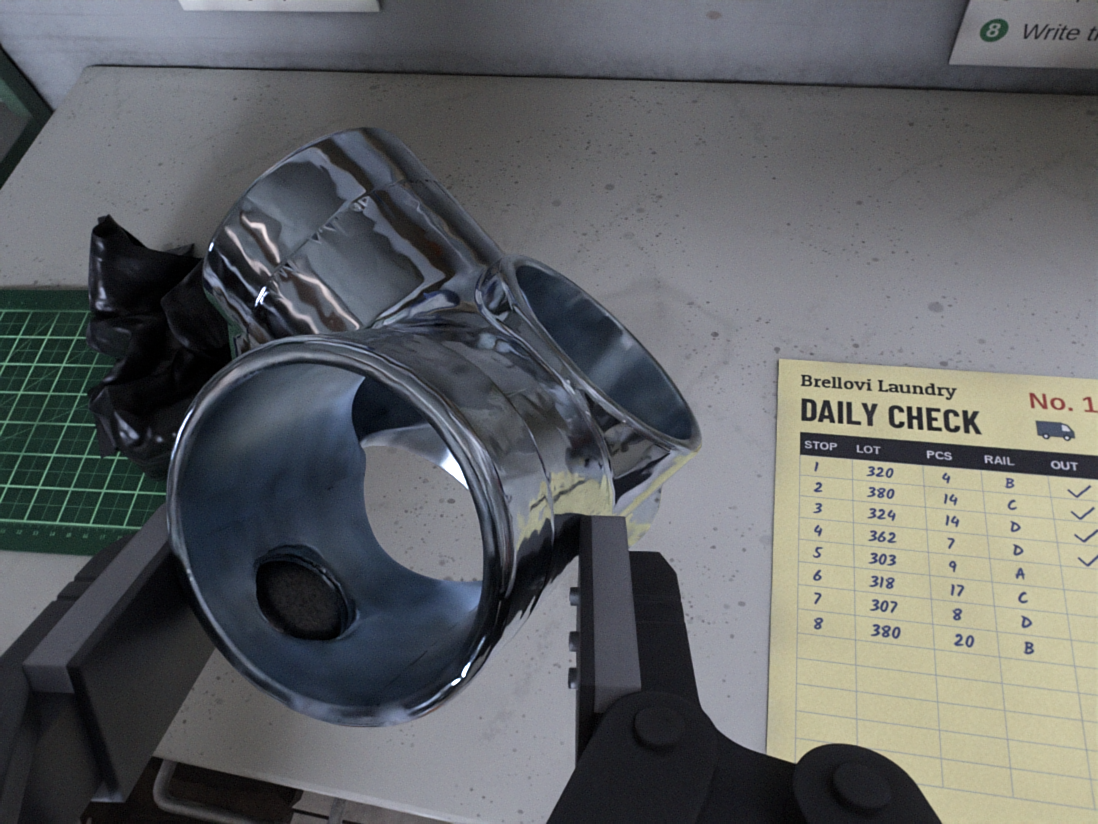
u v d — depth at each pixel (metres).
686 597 0.468
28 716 0.081
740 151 0.637
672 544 0.485
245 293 0.140
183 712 0.470
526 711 0.448
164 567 0.105
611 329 0.166
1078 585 0.445
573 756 0.433
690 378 0.540
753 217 0.602
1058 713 0.415
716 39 0.652
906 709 0.424
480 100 0.703
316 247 0.135
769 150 0.634
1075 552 0.453
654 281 0.584
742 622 0.458
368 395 0.172
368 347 0.092
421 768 0.439
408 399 0.090
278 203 0.135
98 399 0.514
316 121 0.715
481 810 0.426
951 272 0.558
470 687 0.458
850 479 0.491
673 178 0.631
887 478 0.488
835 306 0.555
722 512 0.491
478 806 0.427
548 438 0.107
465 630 0.119
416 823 1.205
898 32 0.617
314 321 0.135
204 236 0.661
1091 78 0.619
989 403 0.504
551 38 0.680
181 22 0.739
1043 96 0.629
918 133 0.625
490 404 0.097
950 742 0.414
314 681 0.106
